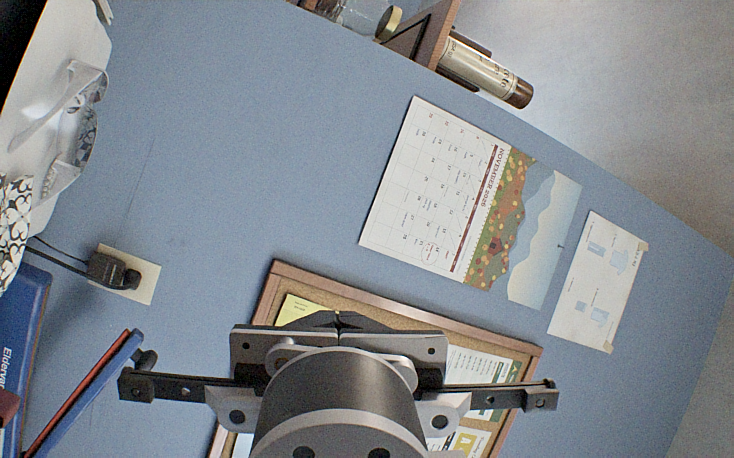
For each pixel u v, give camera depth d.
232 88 0.868
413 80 0.973
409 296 1.016
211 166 0.871
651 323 1.263
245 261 0.908
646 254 1.225
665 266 1.257
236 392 0.198
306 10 0.929
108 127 0.805
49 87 0.436
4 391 0.570
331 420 0.137
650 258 1.232
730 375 1.278
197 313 0.888
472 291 1.061
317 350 0.187
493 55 3.349
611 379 1.234
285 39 0.887
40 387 0.799
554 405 0.207
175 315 0.876
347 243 0.965
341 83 0.929
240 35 0.861
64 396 0.817
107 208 0.819
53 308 0.800
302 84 0.907
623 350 1.235
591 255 1.158
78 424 0.829
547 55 2.768
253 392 0.199
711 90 1.657
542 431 1.174
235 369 0.205
